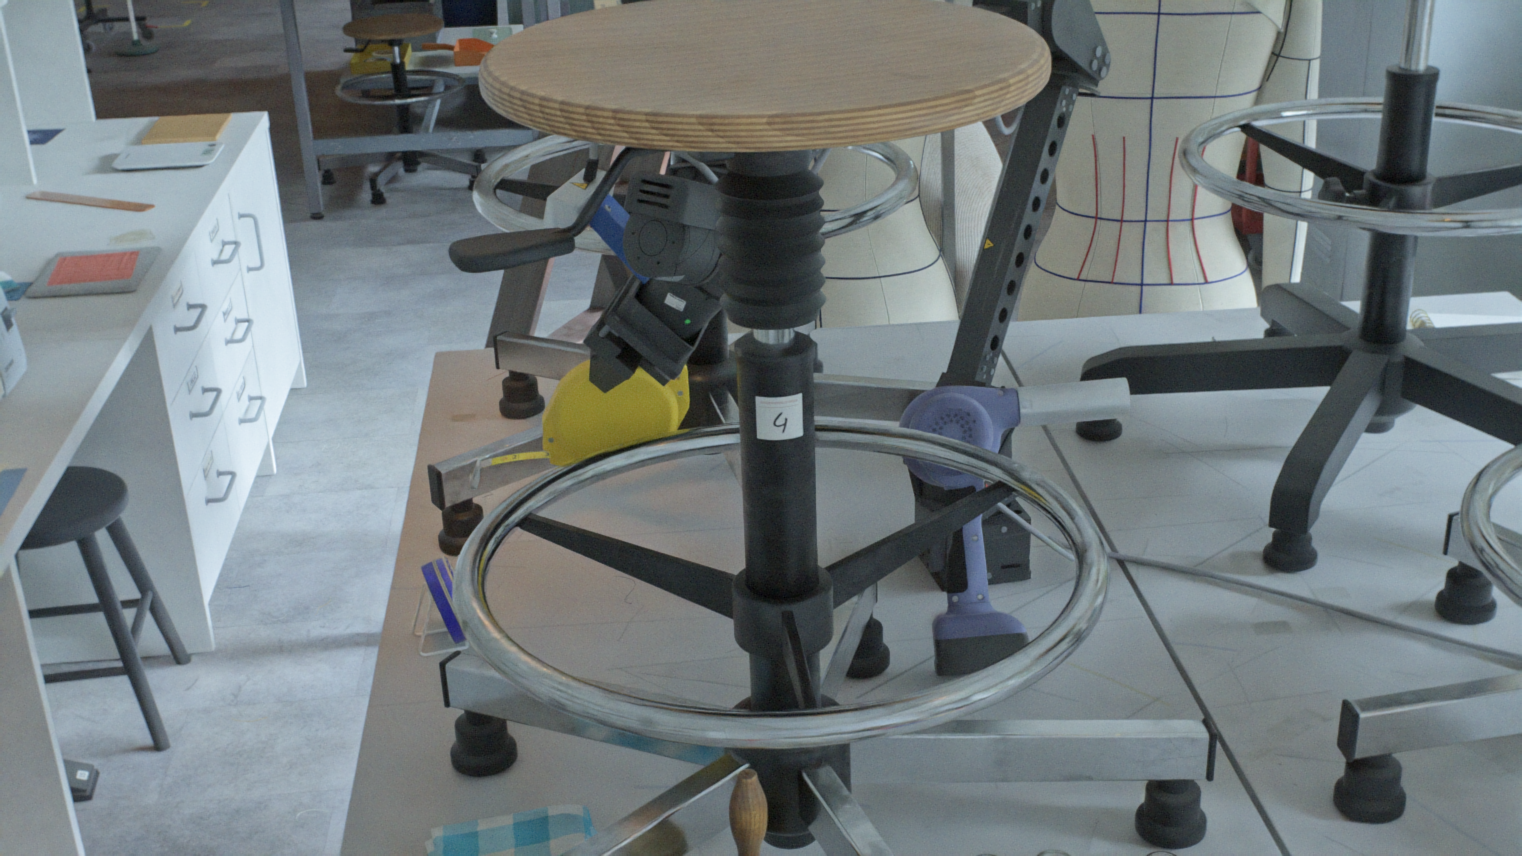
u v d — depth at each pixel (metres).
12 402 2.911
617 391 1.445
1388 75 1.840
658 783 1.486
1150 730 1.364
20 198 3.931
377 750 1.539
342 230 6.091
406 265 5.752
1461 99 4.452
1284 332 2.259
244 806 3.169
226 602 3.825
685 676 1.633
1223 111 2.403
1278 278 2.563
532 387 2.151
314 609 3.787
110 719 3.428
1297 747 1.511
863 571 1.322
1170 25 2.341
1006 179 1.714
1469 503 1.433
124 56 8.564
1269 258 2.554
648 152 1.111
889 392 1.956
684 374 1.452
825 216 1.712
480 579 1.242
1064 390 1.609
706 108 0.983
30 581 3.528
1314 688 1.591
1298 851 1.387
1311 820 1.422
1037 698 1.587
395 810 1.461
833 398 1.961
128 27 9.163
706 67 1.082
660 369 1.382
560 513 1.931
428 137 6.133
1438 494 1.924
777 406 1.198
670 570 1.314
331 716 3.420
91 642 3.598
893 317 2.464
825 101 0.992
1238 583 1.754
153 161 4.105
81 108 4.489
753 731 1.073
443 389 2.244
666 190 1.304
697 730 1.078
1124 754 1.364
